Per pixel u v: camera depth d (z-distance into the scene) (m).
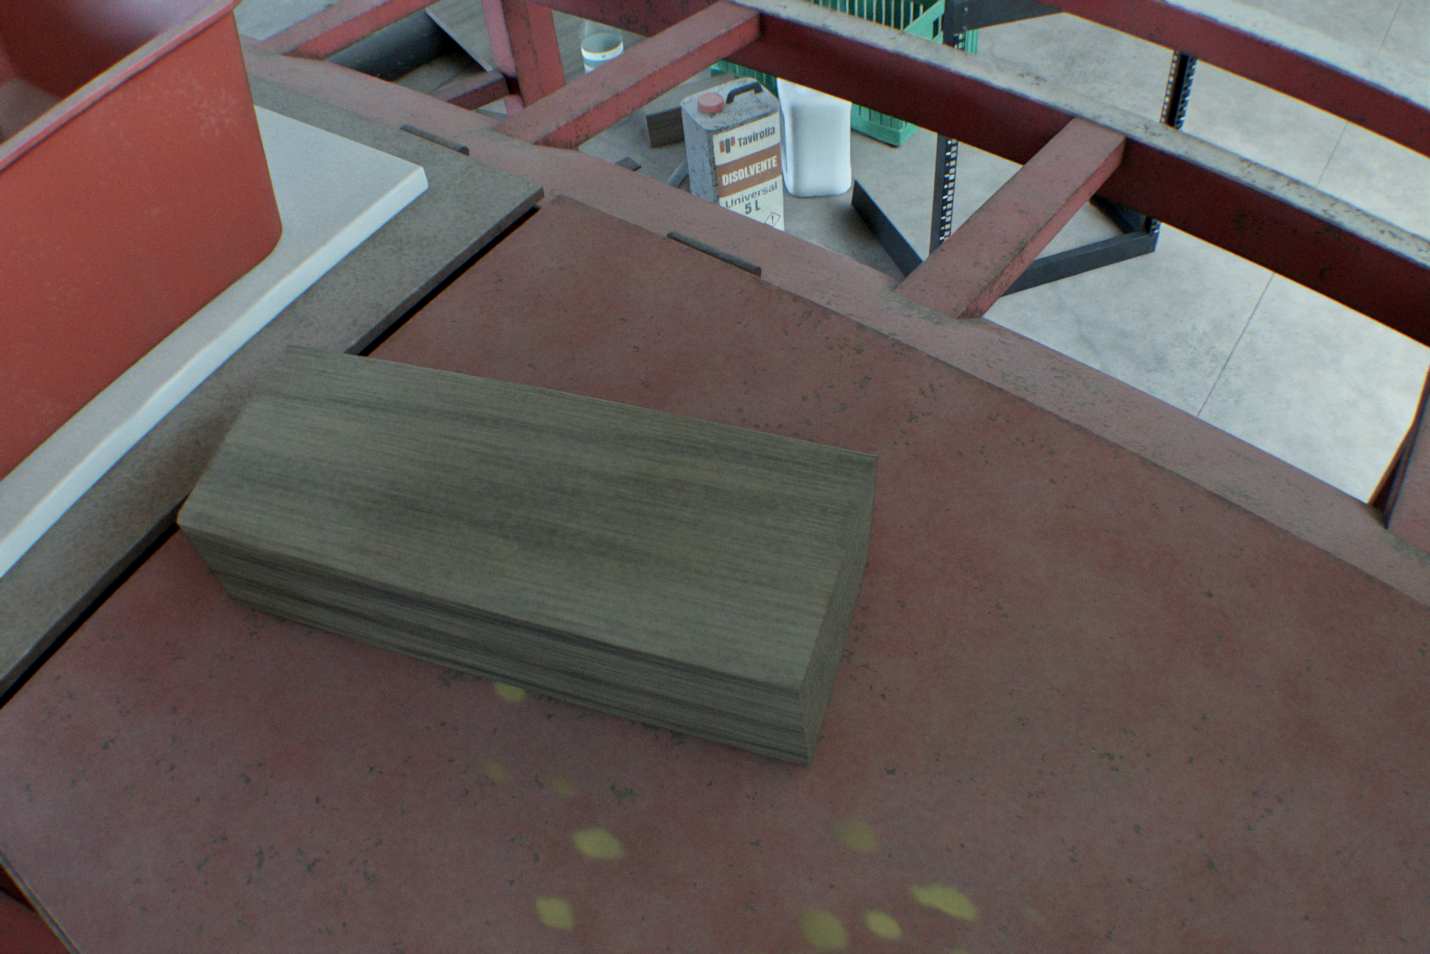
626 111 0.965
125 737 0.478
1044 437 0.536
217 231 0.593
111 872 0.439
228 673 0.495
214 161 0.564
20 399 0.537
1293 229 0.849
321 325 0.626
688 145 2.044
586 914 0.420
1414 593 0.556
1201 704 0.447
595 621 0.414
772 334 0.590
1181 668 0.458
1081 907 0.403
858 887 0.418
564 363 0.590
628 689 0.439
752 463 0.450
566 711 0.472
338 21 1.077
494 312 0.618
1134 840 0.416
